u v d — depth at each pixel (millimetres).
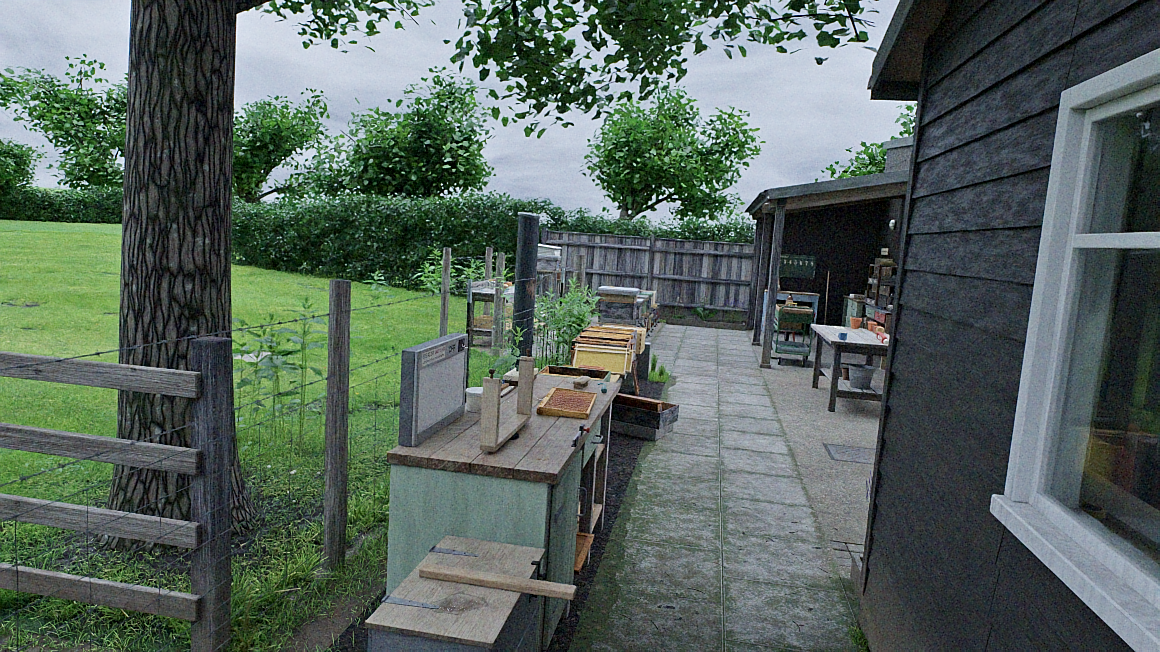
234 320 4621
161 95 3423
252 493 4241
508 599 2058
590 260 15547
